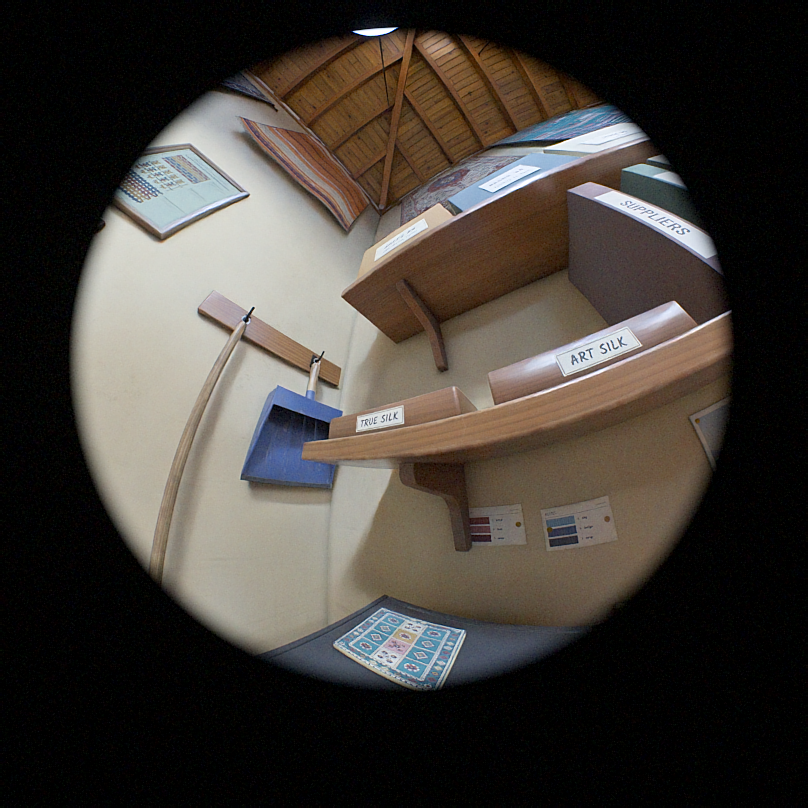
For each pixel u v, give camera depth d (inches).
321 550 14.39
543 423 3.96
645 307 5.89
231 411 13.69
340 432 9.10
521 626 3.78
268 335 18.99
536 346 13.74
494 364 15.45
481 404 14.54
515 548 7.99
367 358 27.02
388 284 16.89
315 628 8.76
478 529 9.87
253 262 19.90
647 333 3.27
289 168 28.78
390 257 15.11
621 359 3.60
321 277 31.30
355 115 52.60
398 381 21.29
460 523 9.53
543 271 15.00
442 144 61.37
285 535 12.62
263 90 28.18
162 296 10.12
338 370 26.90
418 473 7.79
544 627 3.28
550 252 13.28
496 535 9.04
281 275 23.63
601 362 3.95
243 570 8.26
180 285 11.70
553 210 10.25
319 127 52.81
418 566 10.32
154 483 6.51
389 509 14.29
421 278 16.42
